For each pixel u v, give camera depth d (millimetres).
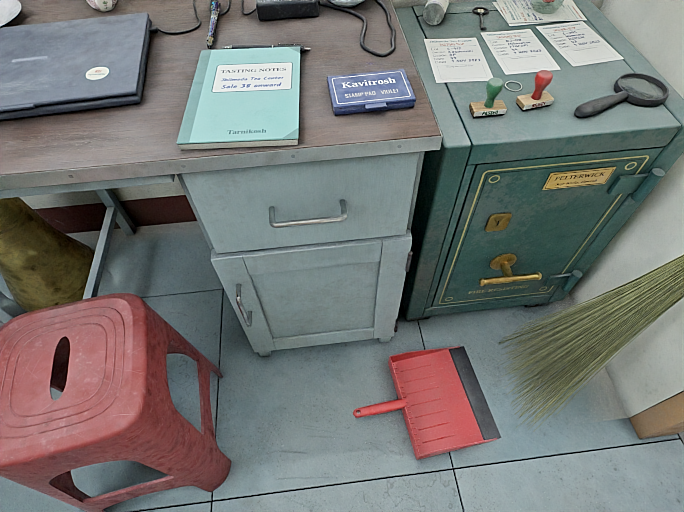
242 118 563
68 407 650
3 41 666
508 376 1131
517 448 1029
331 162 602
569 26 884
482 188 770
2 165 538
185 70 654
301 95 613
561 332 933
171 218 1430
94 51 645
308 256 769
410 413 1077
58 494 754
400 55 669
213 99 588
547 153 715
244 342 1198
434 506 962
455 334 1202
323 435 1053
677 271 702
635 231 978
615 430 1049
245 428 1065
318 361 1162
